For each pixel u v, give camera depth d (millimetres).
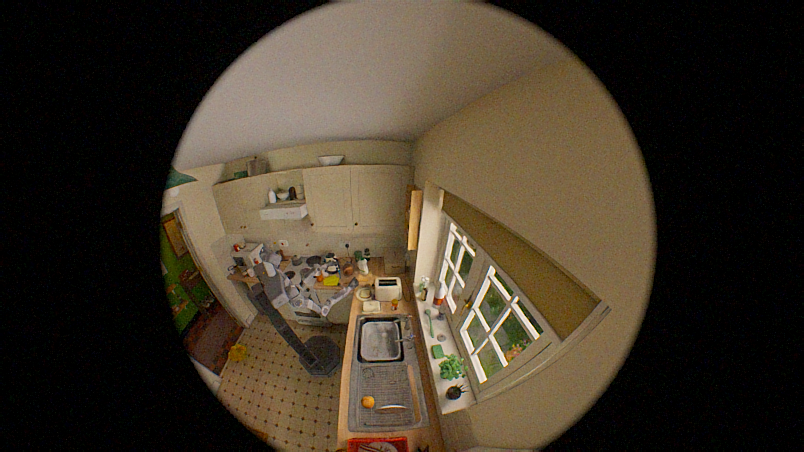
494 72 203
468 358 765
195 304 1191
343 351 1682
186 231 732
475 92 318
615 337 74
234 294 1422
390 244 2108
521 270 412
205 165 838
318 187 1366
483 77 234
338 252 2061
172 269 852
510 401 213
